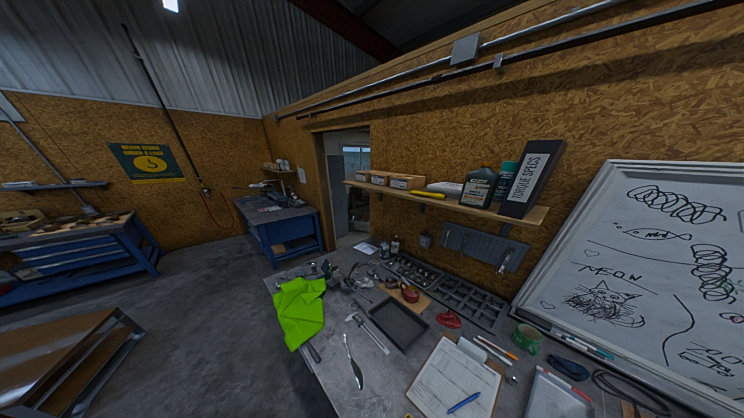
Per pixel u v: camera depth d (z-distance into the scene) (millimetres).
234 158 2697
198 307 1707
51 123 1695
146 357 1293
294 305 894
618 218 563
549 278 746
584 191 626
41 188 1710
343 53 3146
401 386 602
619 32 452
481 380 619
